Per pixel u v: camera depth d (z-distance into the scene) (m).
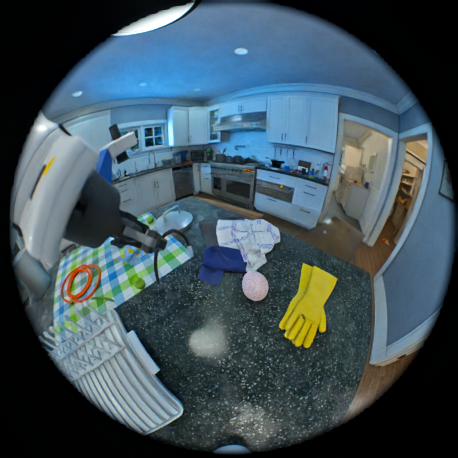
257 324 0.229
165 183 2.679
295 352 0.166
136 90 1.202
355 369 0.082
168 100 2.094
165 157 2.892
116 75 0.525
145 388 0.079
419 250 0.354
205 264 0.356
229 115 2.319
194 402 0.083
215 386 0.117
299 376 0.120
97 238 0.081
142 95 1.486
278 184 2.130
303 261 0.379
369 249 1.629
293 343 0.182
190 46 0.529
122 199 2.003
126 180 1.940
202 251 0.418
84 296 0.196
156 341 0.176
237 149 2.959
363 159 2.793
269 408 0.072
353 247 1.089
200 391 0.105
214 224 0.521
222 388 0.115
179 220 0.521
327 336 0.177
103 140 1.363
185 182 3.089
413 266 0.394
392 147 0.806
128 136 0.091
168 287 0.296
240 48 0.640
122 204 2.041
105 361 0.080
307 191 1.843
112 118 1.402
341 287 0.278
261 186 2.367
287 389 0.101
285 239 0.476
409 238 0.554
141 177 2.179
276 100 1.608
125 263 0.341
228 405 0.084
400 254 0.670
